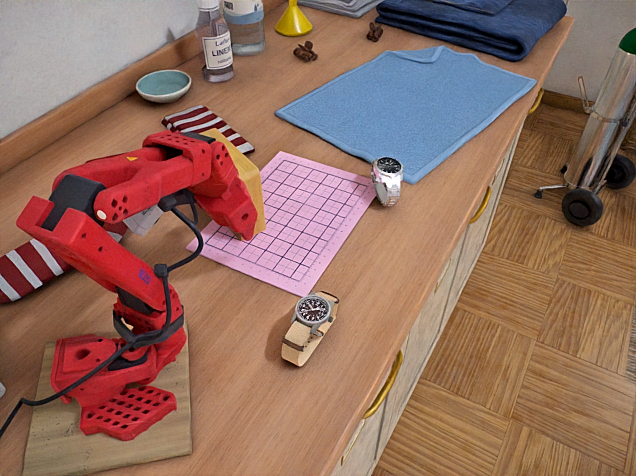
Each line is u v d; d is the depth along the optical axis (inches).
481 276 69.89
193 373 20.85
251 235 23.20
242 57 41.17
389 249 25.74
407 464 51.99
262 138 32.87
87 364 17.55
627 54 63.95
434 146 31.73
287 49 42.13
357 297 23.58
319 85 37.74
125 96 36.62
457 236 26.77
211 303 23.41
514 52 40.59
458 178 29.76
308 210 27.73
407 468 51.70
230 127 33.58
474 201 28.35
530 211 79.23
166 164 15.84
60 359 17.80
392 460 52.30
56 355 17.86
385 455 52.68
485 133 33.08
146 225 19.46
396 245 25.93
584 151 74.83
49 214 13.34
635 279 69.18
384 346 21.69
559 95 99.78
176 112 35.26
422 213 27.63
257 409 19.71
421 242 26.07
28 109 31.73
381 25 45.47
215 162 17.90
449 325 64.19
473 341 62.45
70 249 12.93
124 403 18.81
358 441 34.43
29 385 20.48
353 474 38.30
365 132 32.94
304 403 19.87
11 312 23.11
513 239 74.90
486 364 60.15
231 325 22.53
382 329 22.31
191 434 19.02
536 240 74.73
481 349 61.63
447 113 34.52
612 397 56.87
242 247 25.79
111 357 17.17
